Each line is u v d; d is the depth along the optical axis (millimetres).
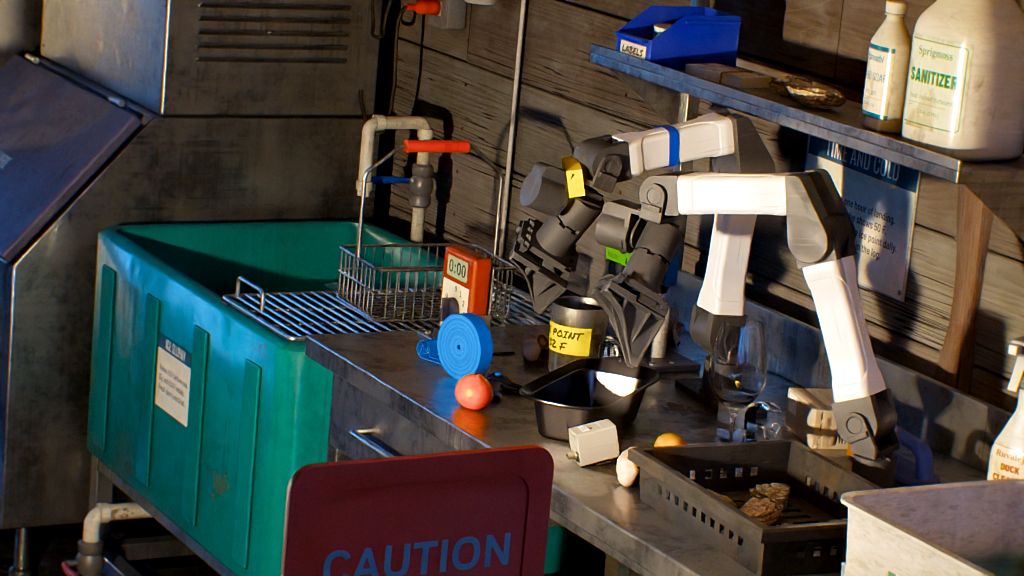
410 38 5726
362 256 5553
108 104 5501
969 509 3314
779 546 3346
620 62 4382
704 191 3761
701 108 4738
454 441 3903
